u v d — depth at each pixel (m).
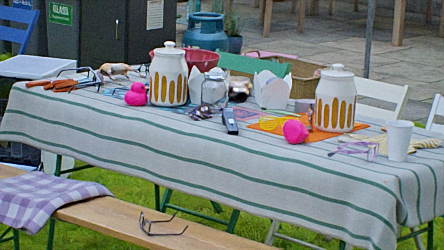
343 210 4.164
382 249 4.036
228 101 5.046
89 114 4.876
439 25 12.129
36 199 4.648
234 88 5.057
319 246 5.708
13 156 6.428
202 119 4.740
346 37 11.230
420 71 9.864
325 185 4.176
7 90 6.472
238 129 4.616
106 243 5.609
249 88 5.123
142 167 4.716
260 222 6.018
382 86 5.406
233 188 4.438
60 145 5.009
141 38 8.401
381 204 4.038
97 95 5.052
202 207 6.210
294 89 7.583
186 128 4.586
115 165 4.810
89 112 4.877
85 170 6.674
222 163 4.452
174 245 4.272
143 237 4.336
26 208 4.629
